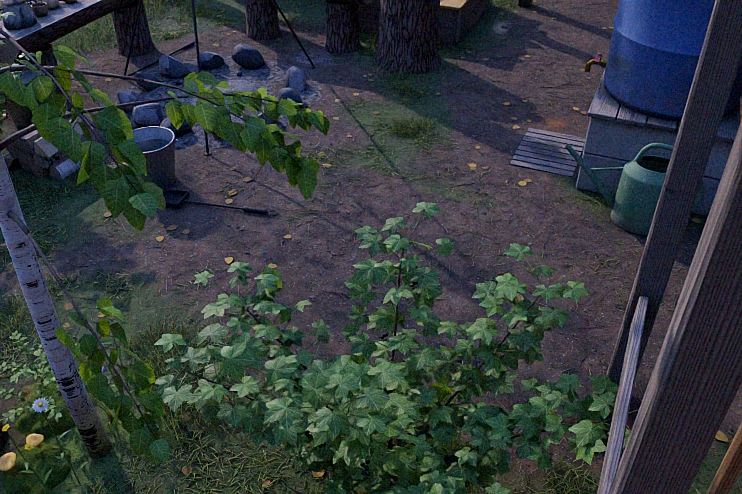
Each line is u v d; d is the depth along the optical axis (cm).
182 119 117.1
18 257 155.7
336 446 142.8
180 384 155.1
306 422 171.8
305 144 356.1
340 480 174.0
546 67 431.2
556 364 235.1
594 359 236.8
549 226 297.3
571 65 432.5
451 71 426.0
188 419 217.7
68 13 383.7
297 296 263.9
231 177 331.6
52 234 295.8
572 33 476.6
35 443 200.6
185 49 459.1
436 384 186.0
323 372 145.7
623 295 262.6
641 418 76.2
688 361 66.4
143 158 88.9
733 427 213.7
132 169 85.8
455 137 360.9
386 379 143.0
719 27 129.6
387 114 382.2
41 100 88.6
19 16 362.1
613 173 308.6
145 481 200.2
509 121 374.2
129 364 232.3
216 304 191.7
